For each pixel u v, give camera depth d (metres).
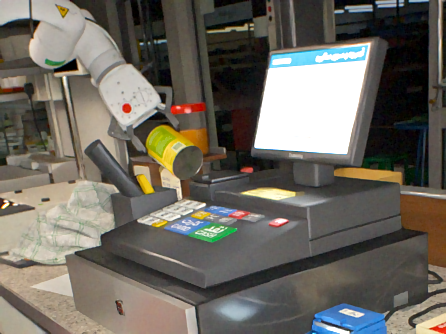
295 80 1.050
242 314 0.873
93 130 2.293
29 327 1.660
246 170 2.153
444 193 1.177
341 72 0.969
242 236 0.933
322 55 1.003
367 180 1.062
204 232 0.977
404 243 1.019
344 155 0.957
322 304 0.951
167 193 1.162
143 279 0.951
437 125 2.785
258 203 1.018
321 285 0.941
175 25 4.266
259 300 0.883
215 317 0.849
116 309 1.005
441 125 2.769
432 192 1.194
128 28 5.077
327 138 0.986
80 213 1.626
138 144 1.403
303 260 0.965
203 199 1.142
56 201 1.668
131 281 0.954
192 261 0.894
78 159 1.941
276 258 0.918
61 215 1.505
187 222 1.039
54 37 1.290
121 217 1.175
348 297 0.978
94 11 5.113
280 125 1.074
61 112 2.479
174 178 1.923
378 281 1.006
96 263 1.071
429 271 1.182
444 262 1.206
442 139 2.801
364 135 0.947
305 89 1.030
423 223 1.219
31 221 1.621
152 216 1.126
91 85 2.201
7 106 2.848
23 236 1.613
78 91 2.299
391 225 1.032
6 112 5.372
